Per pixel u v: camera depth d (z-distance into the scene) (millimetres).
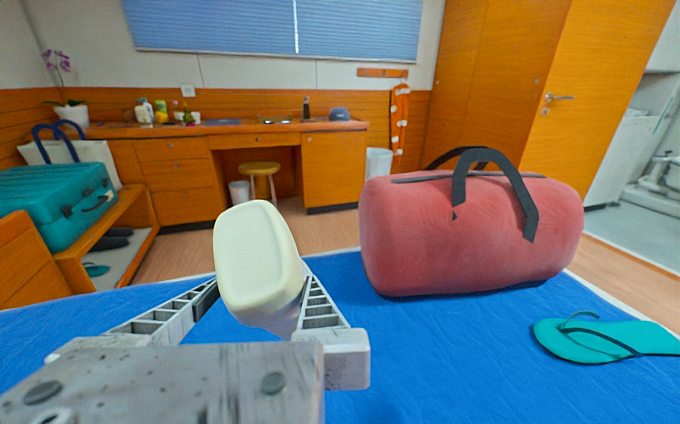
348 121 2036
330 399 411
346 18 2101
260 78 2097
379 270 558
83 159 1431
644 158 2760
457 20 2196
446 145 2515
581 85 1499
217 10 1828
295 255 148
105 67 1776
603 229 2150
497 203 552
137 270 1576
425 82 2562
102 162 1376
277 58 2077
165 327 104
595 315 540
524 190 564
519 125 1802
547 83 1413
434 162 642
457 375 448
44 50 1652
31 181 1114
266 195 2524
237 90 2079
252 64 2040
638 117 2021
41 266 933
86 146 1403
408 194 551
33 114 1518
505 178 604
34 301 888
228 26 1876
